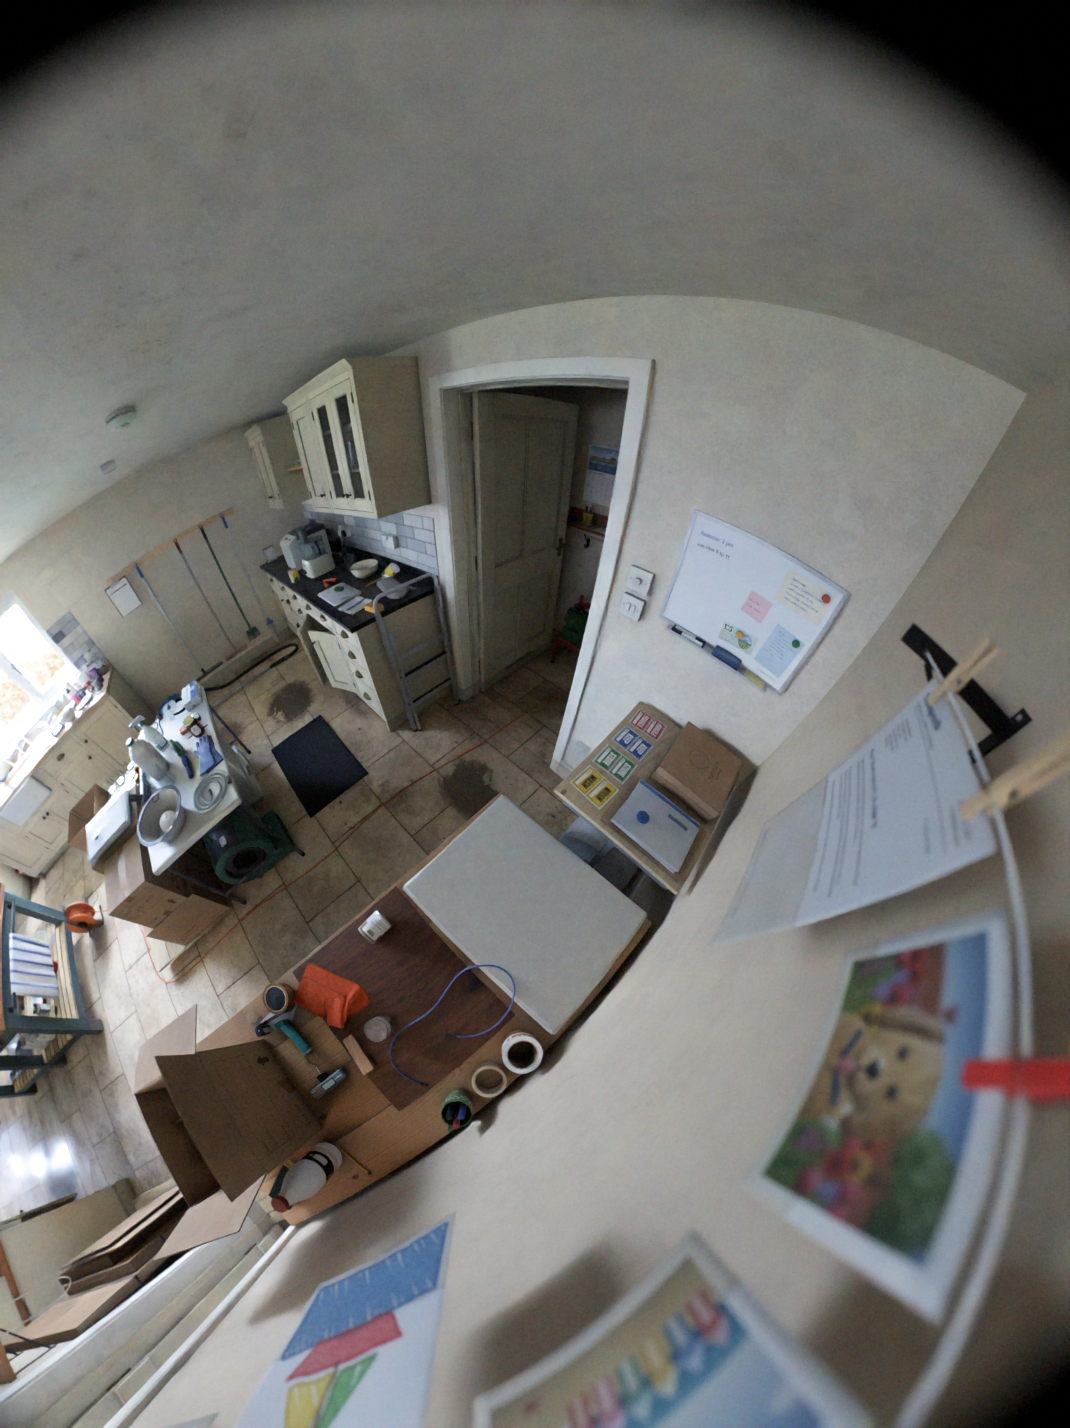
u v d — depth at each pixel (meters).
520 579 1.947
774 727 0.848
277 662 2.892
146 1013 1.187
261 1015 0.747
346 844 1.892
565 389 1.198
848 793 0.195
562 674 2.647
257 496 1.968
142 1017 1.165
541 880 0.960
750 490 0.486
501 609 2.044
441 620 1.893
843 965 0.103
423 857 1.843
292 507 2.275
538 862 0.991
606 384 0.545
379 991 0.815
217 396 0.626
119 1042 1.021
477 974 0.846
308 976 0.827
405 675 2.002
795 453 0.334
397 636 1.829
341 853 1.860
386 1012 0.782
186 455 1.278
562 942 0.856
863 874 0.130
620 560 0.942
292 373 0.706
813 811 0.246
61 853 1.725
